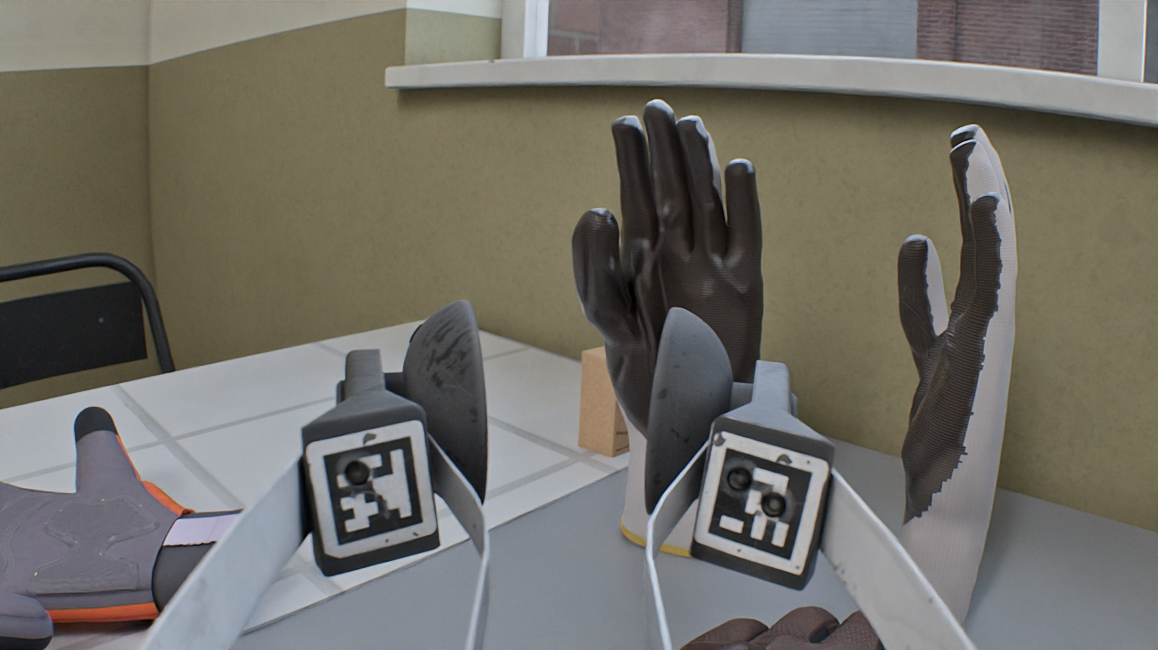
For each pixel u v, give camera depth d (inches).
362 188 39.71
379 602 14.37
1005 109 18.87
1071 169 17.93
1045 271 18.90
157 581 12.07
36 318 36.63
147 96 62.18
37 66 53.78
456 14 37.26
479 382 5.15
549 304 31.79
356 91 38.84
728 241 15.40
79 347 38.85
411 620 13.90
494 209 33.08
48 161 56.53
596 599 14.92
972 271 11.65
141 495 14.29
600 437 21.34
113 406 22.55
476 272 34.54
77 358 38.86
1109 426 18.16
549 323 31.97
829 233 23.18
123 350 40.86
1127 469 17.90
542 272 31.76
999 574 15.52
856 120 21.92
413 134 36.08
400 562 15.68
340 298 42.94
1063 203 18.25
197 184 55.75
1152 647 12.30
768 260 24.78
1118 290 17.56
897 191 21.48
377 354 5.50
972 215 11.06
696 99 25.53
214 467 19.18
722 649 9.48
